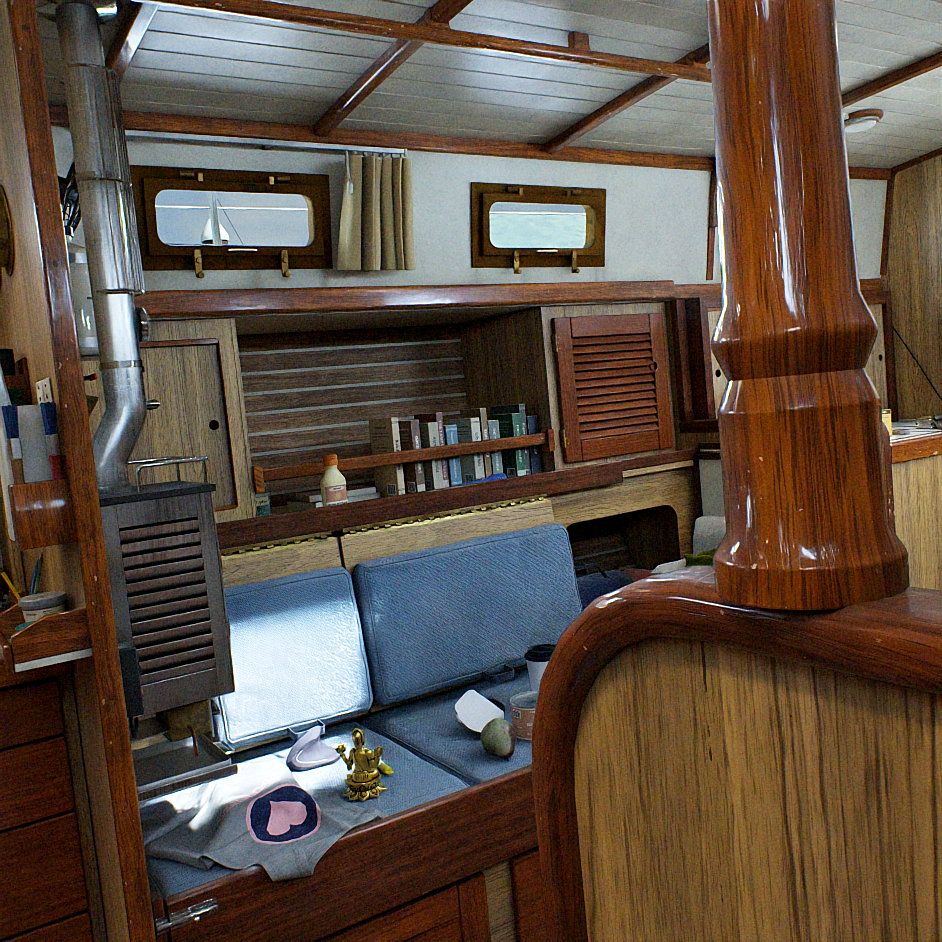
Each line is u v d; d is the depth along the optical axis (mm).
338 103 2118
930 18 2106
